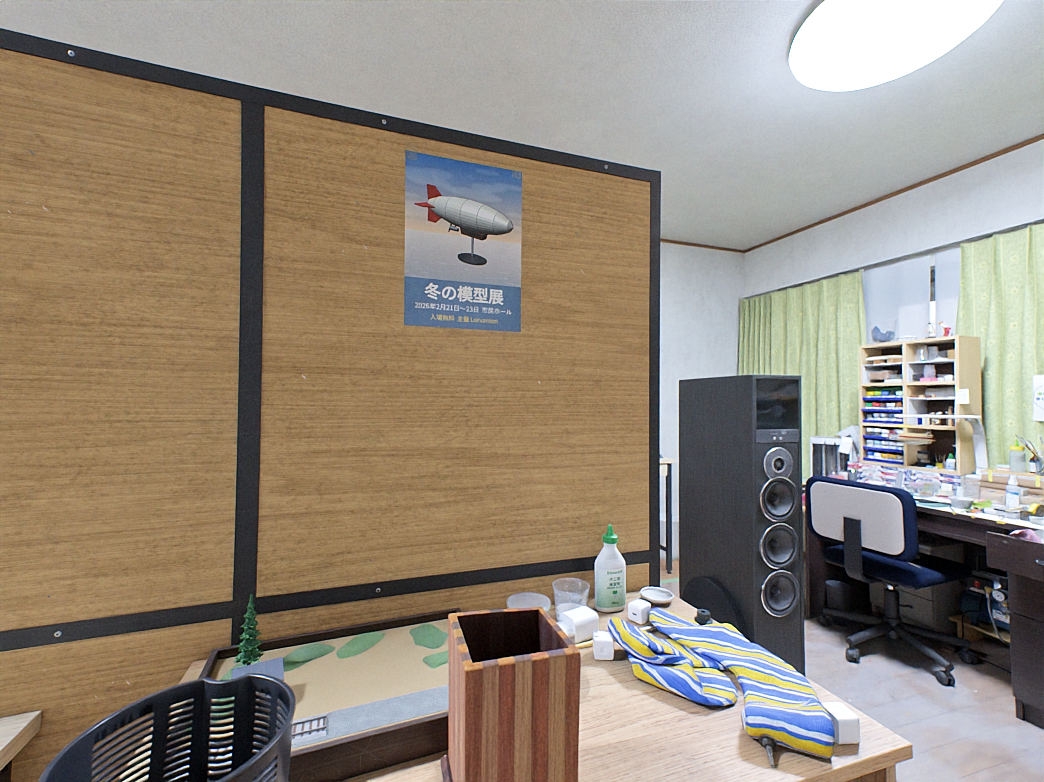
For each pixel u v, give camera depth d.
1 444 0.618
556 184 0.888
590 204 0.912
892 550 1.941
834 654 2.118
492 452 0.837
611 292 0.924
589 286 0.908
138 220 0.669
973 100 2.009
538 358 0.870
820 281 3.172
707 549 1.867
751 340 3.711
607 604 0.825
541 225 0.876
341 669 0.610
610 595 0.826
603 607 0.825
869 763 0.505
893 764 0.517
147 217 0.673
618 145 2.328
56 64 0.644
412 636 0.693
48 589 0.631
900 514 1.908
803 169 2.570
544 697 0.406
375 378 0.772
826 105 2.026
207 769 0.417
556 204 0.887
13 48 0.628
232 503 0.701
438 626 0.724
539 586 0.863
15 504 0.621
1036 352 2.197
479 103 2.011
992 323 2.331
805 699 0.584
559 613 0.789
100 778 0.371
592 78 1.853
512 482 0.849
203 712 0.423
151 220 0.674
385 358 0.777
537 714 0.404
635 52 1.718
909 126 2.185
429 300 0.803
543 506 0.868
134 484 0.662
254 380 0.710
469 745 0.388
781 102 2.003
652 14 1.555
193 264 0.690
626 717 0.558
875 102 2.011
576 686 0.415
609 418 0.918
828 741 0.491
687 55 1.734
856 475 2.560
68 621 0.637
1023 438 2.240
